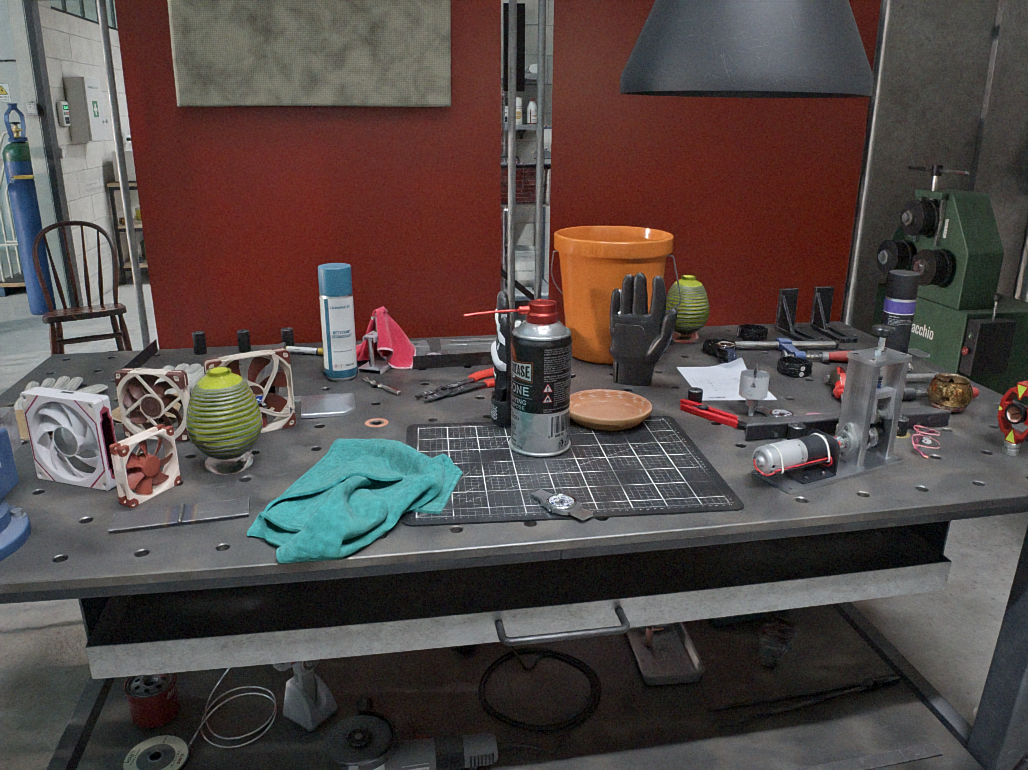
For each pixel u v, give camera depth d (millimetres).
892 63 3377
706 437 1333
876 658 1753
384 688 1664
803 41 804
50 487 1137
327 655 1087
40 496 1109
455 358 1695
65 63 5574
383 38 2482
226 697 1629
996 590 2354
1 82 7708
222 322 2723
